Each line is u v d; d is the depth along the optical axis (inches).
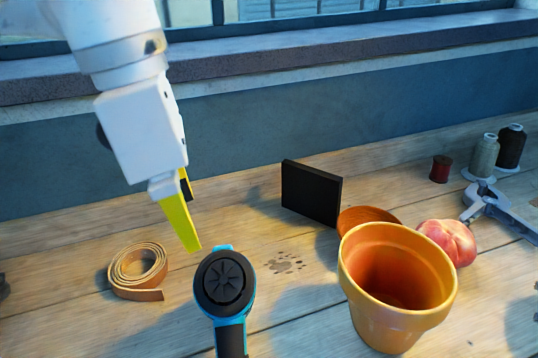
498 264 21.66
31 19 10.84
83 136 22.63
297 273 21.67
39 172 22.74
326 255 22.91
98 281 21.77
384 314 14.33
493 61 31.87
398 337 15.48
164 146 9.87
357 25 29.88
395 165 32.40
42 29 11.14
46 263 23.31
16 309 20.18
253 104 25.69
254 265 22.40
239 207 27.86
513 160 30.24
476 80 32.24
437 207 26.83
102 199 25.09
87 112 22.04
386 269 19.26
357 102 28.80
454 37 27.60
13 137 21.26
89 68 10.05
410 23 29.67
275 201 28.37
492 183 29.13
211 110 24.80
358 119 29.66
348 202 27.86
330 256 22.81
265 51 22.90
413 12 32.30
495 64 32.13
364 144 30.80
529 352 16.81
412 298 18.38
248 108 25.70
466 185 29.26
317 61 24.51
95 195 24.77
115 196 25.33
